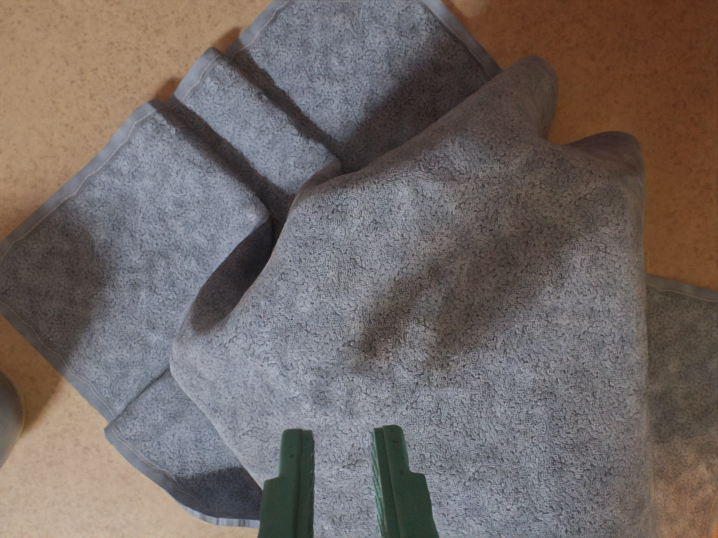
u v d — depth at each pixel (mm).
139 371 329
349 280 222
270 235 311
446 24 317
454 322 224
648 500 228
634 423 221
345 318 224
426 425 222
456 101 321
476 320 224
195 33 317
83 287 323
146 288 324
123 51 316
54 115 318
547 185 222
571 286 222
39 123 318
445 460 220
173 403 323
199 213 315
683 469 345
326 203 221
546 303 222
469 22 321
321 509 233
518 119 236
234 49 314
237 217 313
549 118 291
